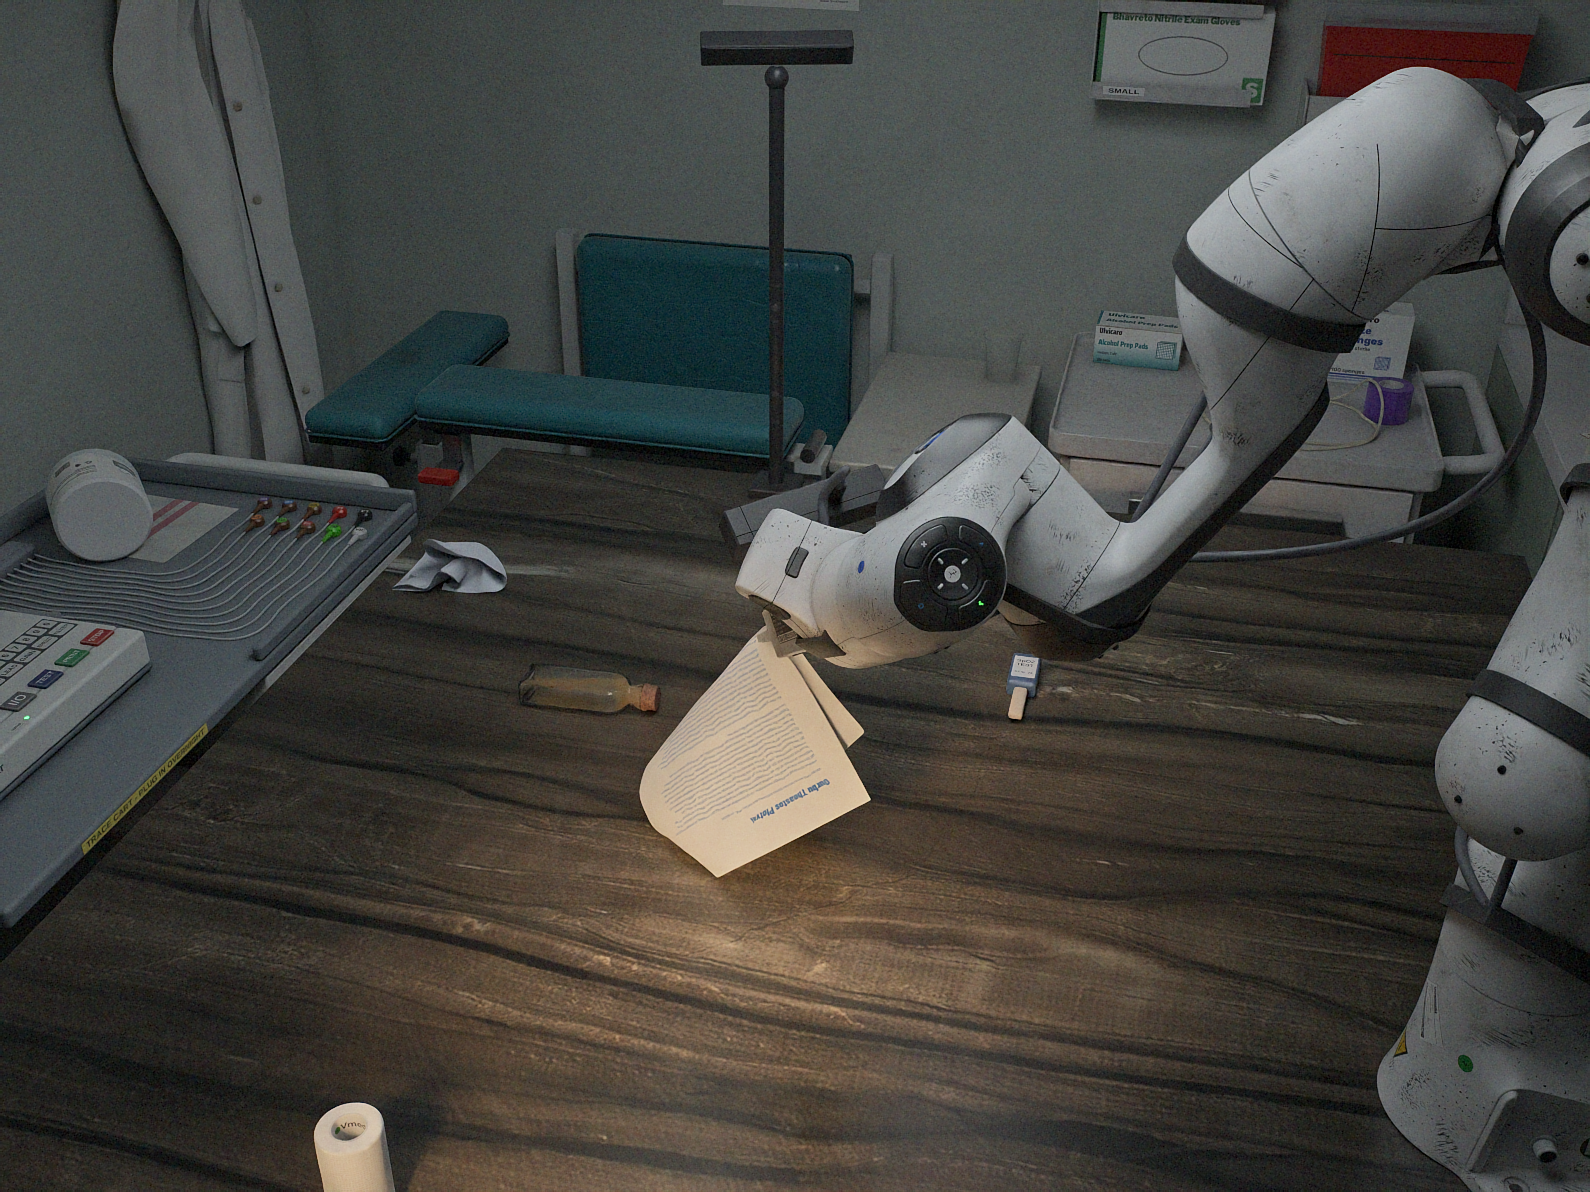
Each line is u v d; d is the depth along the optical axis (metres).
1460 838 1.055
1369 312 0.877
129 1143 1.113
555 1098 1.151
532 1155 1.105
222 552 1.972
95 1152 1.106
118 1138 1.117
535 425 2.212
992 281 2.586
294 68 2.631
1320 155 0.845
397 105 2.690
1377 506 2.122
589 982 1.255
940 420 2.358
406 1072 1.172
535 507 1.992
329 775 1.494
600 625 1.739
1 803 1.522
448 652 1.688
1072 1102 1.150
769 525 1.082
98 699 1.643
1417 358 2.480
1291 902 1.343
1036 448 1.021
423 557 1.855
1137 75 2.306
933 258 2.592
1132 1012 1.229
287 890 1.350
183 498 2.104
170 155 2.239
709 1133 1.123
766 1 2.459
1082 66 2.393
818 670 1.660
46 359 2.133
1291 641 1.716
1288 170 0.858
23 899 1.407
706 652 1.691
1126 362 2.443
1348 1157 1.107
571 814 1.444
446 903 1.336
